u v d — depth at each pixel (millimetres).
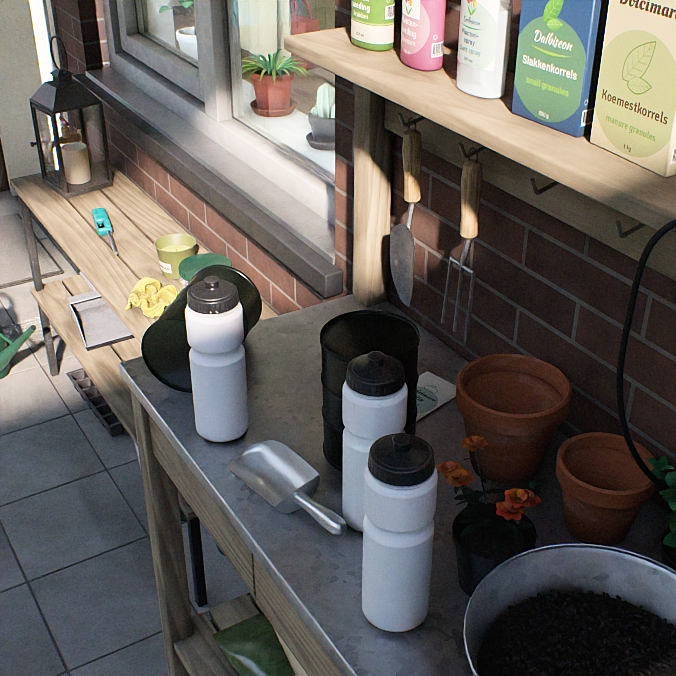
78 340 2643
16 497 2551
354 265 1658
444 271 1517
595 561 982
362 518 1170
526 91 1082
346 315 1264
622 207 921
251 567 1279
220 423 1320
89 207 2559
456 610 1085
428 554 1014
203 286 1254
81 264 2281
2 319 3333
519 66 1079
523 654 918
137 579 2301
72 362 3102
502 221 1359
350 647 1041
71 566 2338
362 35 1333
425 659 1027
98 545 2398
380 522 979
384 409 1086
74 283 2919
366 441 1116
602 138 1011
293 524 1204
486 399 1310
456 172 1421
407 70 1257
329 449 1270
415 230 1557
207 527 1407
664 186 931
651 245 876
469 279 1465
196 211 2381
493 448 1231
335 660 1047
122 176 2740
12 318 3340
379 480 958
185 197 2421
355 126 1533
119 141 2759
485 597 941
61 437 2769
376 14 1306
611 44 967
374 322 1250
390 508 963
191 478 1410
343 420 1127
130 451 2714
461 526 1110
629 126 973
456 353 1538
